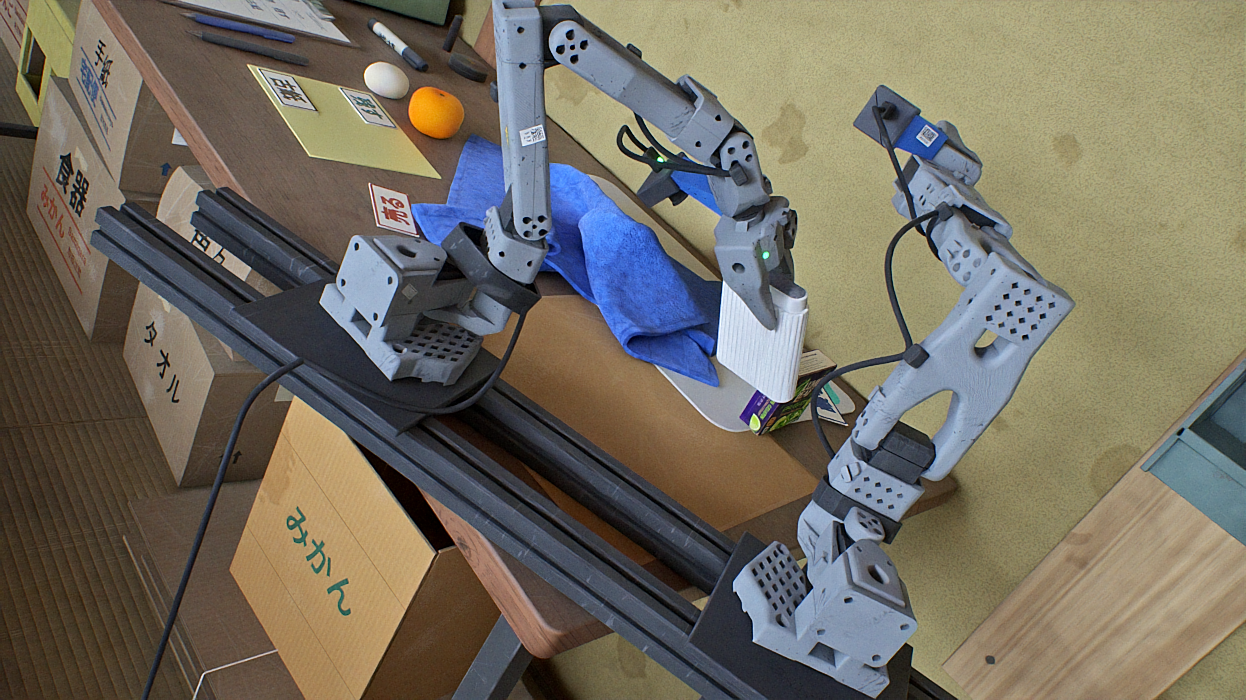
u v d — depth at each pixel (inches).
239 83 36.83
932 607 39.25
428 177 38.00
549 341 31.21
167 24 38.35
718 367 35.73
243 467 56.79
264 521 45.71
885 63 39.93
